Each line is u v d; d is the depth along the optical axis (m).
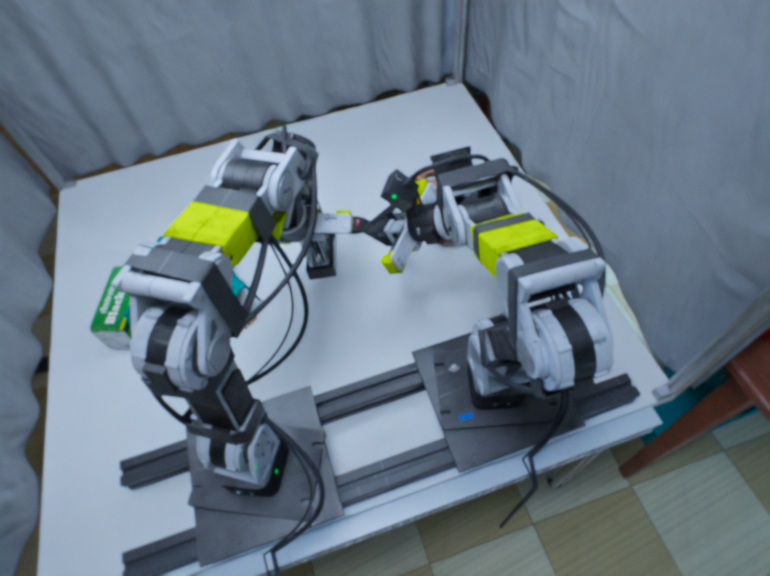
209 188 0.523
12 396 0.805
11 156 1.028
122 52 1.007
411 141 1.171
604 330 0.447
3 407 0.785
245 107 1.172
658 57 0.661
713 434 1.470
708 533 1.332
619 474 1.427
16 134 1.027
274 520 0.696
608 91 0.759
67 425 0.842
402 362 0.865
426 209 0.700
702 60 0.602
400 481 0.720
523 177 0.604
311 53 1.111
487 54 1.166
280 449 0.703
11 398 0.802
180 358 0.444
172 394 0.497
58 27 0.932
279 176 0.537
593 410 0.757
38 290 0.967
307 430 0.754
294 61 1.129
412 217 0.709
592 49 0.789
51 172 1.113
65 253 1.052
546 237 0.502
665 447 1.158
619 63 0.719
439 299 0.929
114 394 0.867
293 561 0.712
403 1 1.088
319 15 1.067
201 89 1.115
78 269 1.026
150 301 0.476
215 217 0.493
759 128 0.548
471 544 1.355
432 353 0.819
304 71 1.144
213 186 0.524
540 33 0.907
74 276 1.016
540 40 0.914
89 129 1.110
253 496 0.707
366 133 1.197
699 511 1.362
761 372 0.795
